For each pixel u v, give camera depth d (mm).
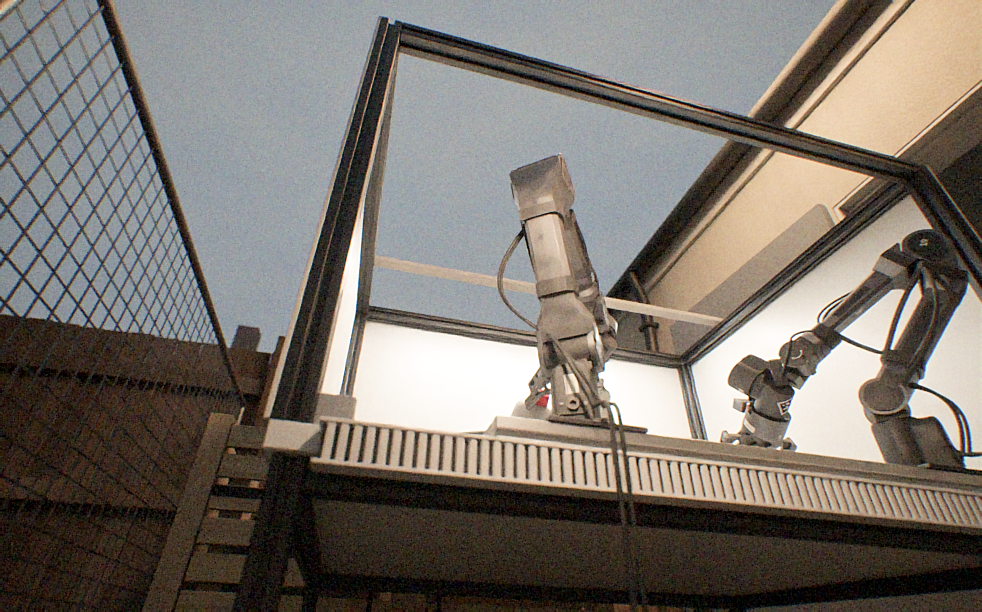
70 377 2269
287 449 477
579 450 520
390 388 1619
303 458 485
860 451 1224
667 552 892
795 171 2115
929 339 761
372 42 878
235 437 1518
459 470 477
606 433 587
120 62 936
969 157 2280
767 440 926
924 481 680
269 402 496
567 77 984
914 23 1708
